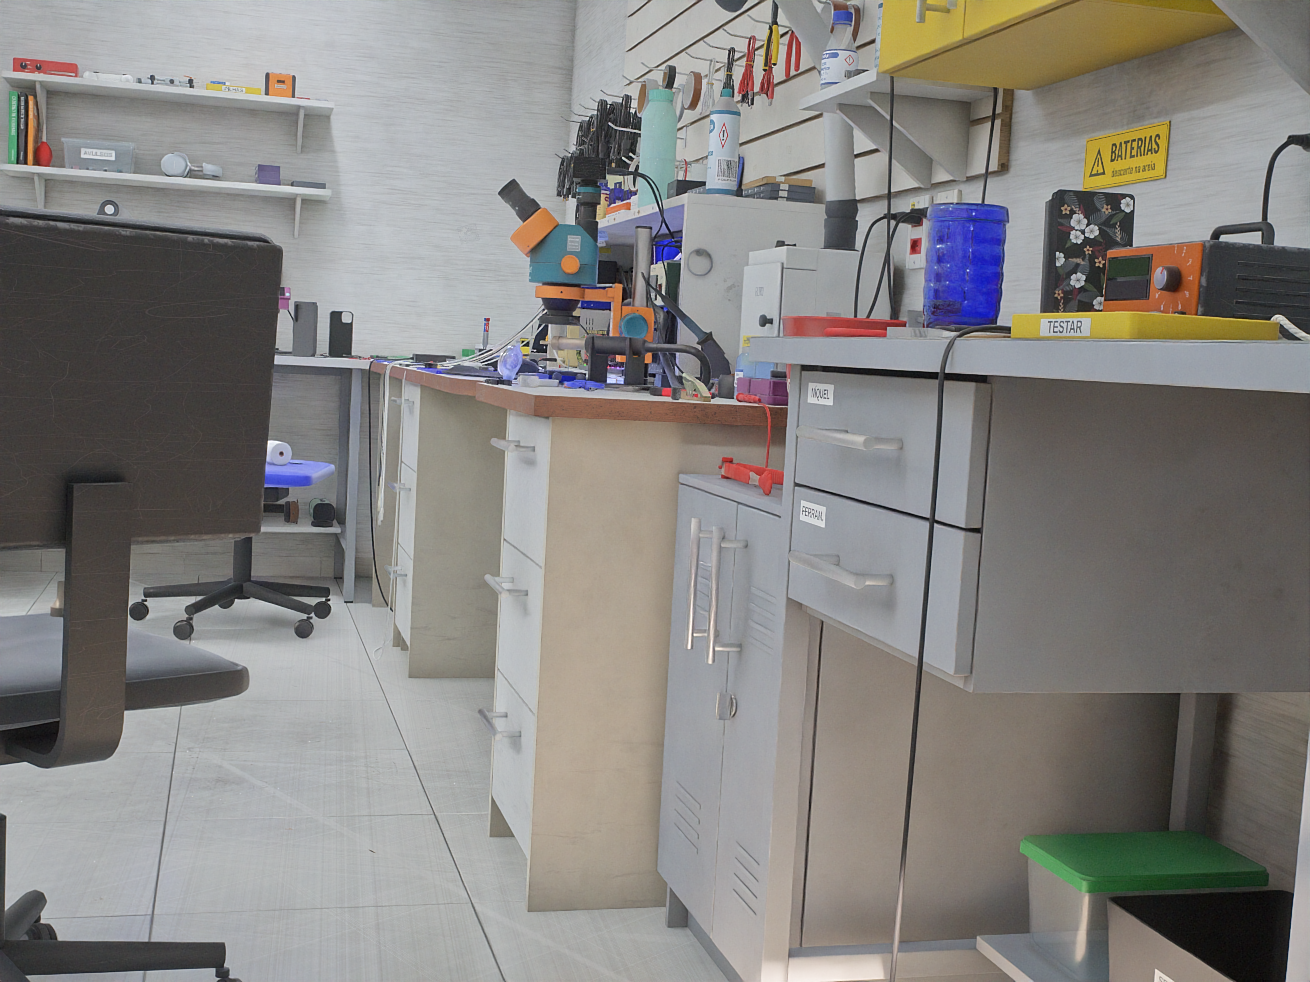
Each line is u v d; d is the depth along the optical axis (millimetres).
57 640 1791
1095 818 1856
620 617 2329
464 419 3892
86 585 1546
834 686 1753
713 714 2061
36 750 1609
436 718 3520
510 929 2268
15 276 1462
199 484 1636
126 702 1666
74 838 2560
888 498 1414
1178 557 1320
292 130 5324
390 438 4889
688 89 3775
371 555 5540
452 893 2404
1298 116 1741
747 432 2351
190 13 5202
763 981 1703
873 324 2014
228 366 1633
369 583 5411
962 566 1271
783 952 1705
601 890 2366
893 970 1243
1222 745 1840
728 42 3722
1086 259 1668
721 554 2048
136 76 5179
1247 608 1343
